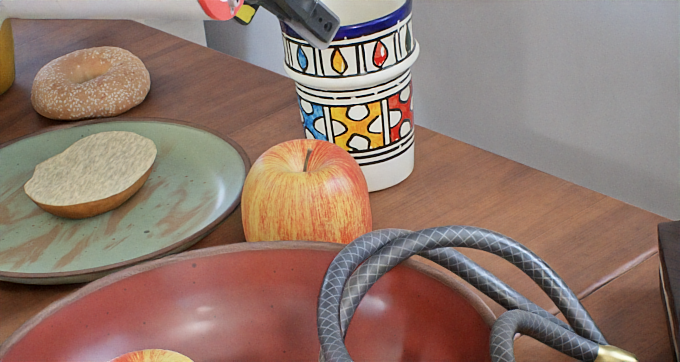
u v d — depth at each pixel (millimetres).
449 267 1039
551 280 1014
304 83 1197
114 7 896
